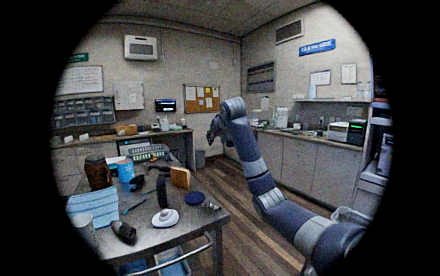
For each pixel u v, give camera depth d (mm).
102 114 2282
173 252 1116
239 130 425
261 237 1489
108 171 810
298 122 2676
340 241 179
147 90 2759
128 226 481
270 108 3178
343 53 1869
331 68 2060
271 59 2970
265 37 2997
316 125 2400
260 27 3057
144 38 2430
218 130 515
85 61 2124
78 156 1957
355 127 1495
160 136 3036
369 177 1335
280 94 2920
